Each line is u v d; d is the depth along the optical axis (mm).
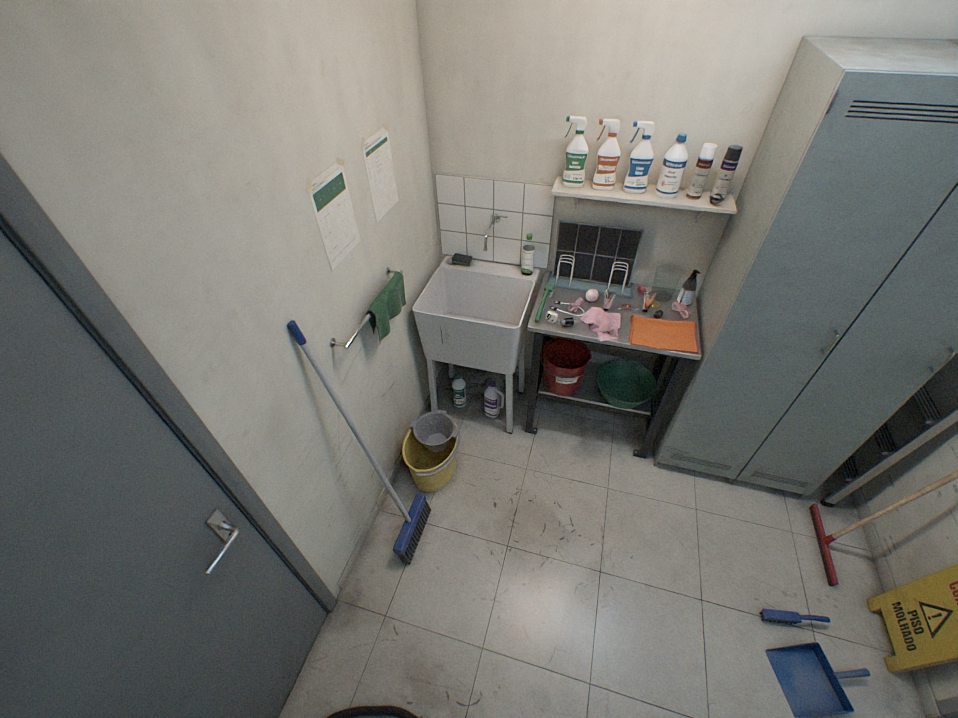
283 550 1513
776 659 1824
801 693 1743
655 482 2408
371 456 1768
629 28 1589
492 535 2215
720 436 2158
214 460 1130
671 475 2437
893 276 1440
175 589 1104
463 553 2154
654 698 1741
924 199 1275
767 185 1536
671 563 2104
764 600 1984
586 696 1749
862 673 1730
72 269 741
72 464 814
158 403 949
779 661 1819
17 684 793
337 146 1405
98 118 750
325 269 1466
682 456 2338
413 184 2001
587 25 1616
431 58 1832
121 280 836
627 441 2601
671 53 1604
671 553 2137
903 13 1379
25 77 649
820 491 2354
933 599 1692
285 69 1134
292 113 1187
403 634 1912
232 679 1394
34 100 664
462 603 1996
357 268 1663
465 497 2364
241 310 1141
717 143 1756
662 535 2201
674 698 1740
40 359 735
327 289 1498
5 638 761
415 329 2360
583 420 2715
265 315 1230
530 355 2843
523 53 1731
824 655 1784
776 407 1940
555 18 1628
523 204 2148
